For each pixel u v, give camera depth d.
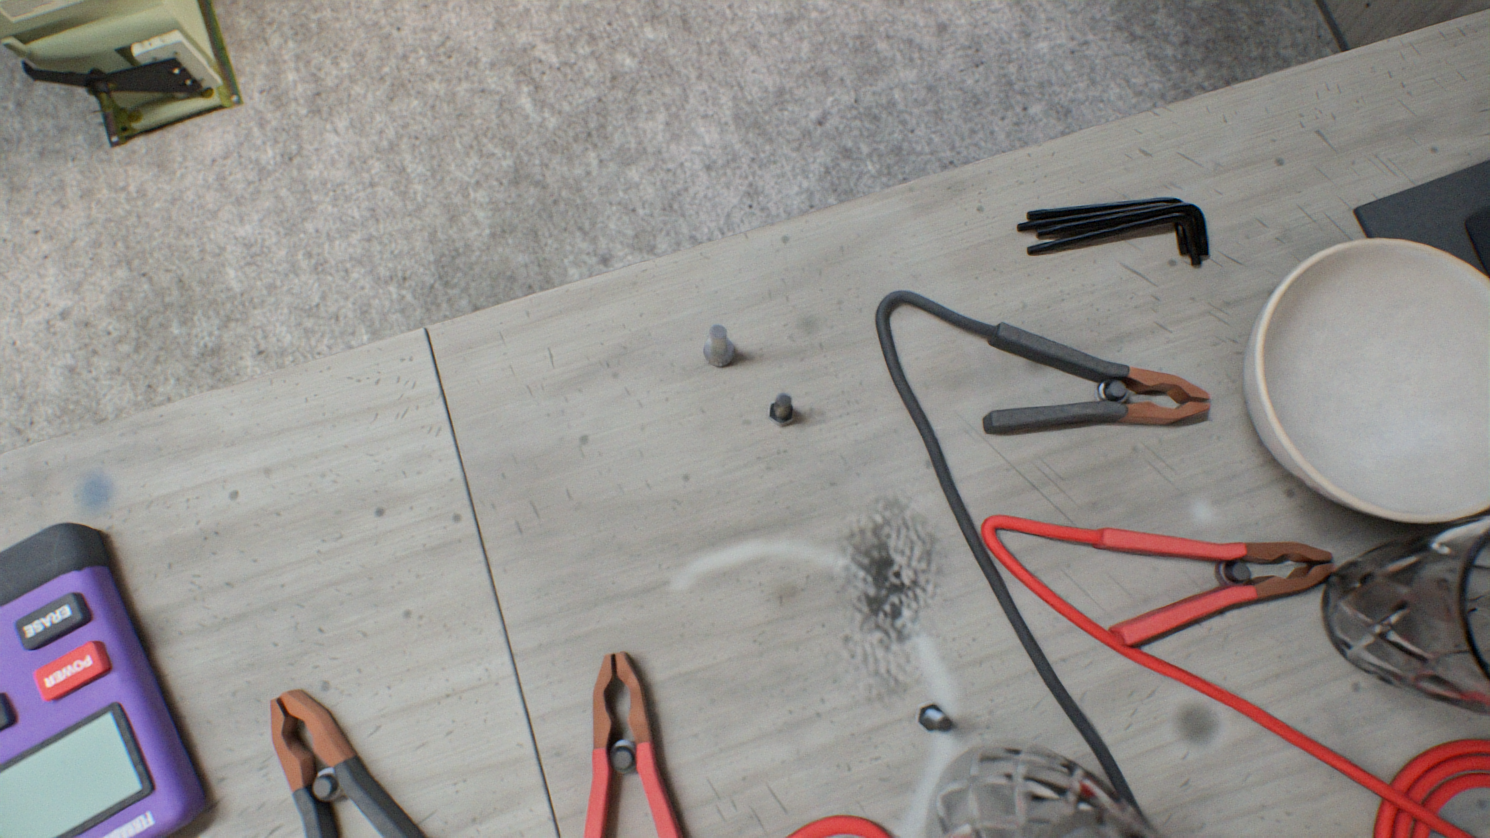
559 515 0.428
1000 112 1.474
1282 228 0.463
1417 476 0.407
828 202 1.437
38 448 0.432
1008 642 0.417
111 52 1.308
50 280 1.397
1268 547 0.413
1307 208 0.465
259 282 1.399
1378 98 0.479
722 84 1.480
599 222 1.426
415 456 0.433
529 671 0.412
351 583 0.420
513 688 0.411
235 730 0.406
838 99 1.476
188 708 0.407
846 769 0.404
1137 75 1.490
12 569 0.394
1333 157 0.471
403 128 1.458
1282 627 0.420
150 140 1.449
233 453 0.433
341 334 1.382
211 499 0.428
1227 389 0.444
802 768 0.404
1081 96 1.481
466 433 0.436
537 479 0.431
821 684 0.412
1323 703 0.412
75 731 0.381
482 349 0.445
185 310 1.388
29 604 0.393
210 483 0.429
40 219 1.418
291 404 0.438
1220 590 0.409
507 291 1.400
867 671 0.414
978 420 0.439
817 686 0.412
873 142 1.460
